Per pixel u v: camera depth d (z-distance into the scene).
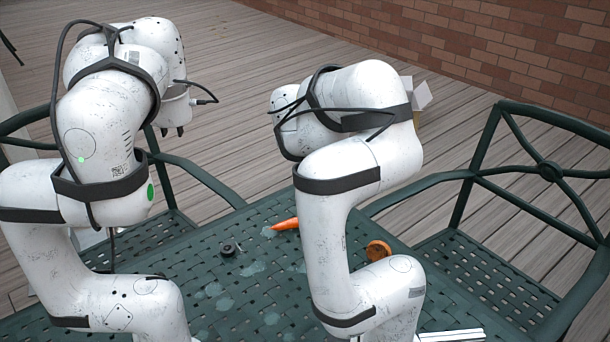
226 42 4.448
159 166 1.599
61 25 4.965
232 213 1.206
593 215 2.266
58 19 5.150
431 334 0.870
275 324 0.920
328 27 4.542
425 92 2.958
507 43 3.197
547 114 1.257
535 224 2.217
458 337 0.864
